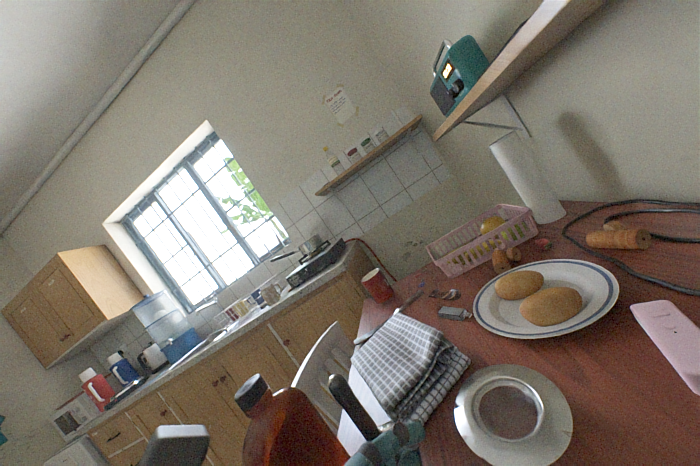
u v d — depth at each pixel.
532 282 0.392
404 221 1.553
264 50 1.516
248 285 1.841
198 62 1.606
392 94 1.432
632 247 0.356
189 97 1.661
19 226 2.168
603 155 0.480
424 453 0.288
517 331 0.340
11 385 1.817
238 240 1.953
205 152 1.892
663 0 0.287
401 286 0.793
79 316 1.804
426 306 0.584
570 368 0.273
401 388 0.324
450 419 0.305
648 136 0.388
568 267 0.390
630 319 0.280
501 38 0.532
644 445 0.192
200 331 2.005
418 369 0.335
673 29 0.293
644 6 0.304
